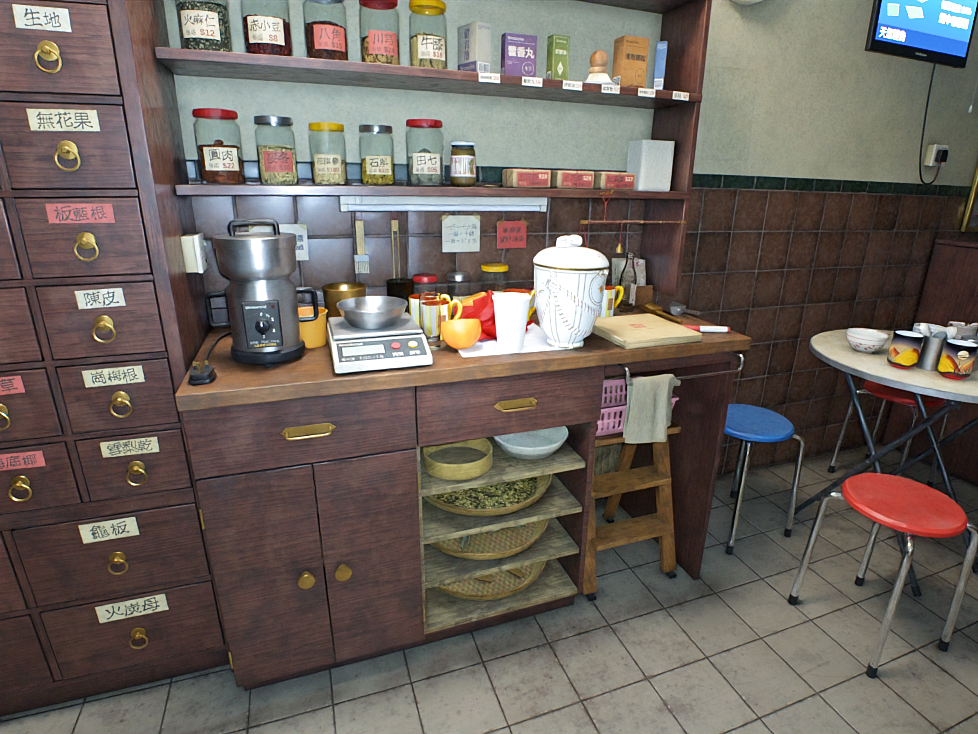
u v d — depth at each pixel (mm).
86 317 1060
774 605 1699
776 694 1394
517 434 1633
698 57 1557
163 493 1221
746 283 2149
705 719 1326
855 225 2264
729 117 1889
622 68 1548
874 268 2386
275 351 1181
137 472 1182
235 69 1232
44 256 1004
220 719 1296
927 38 1936
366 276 1622
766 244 2124
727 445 2401
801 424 2533
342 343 1183
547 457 1512
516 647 1531
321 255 1559
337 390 1131
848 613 1667
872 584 1792
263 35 1216
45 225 990
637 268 1863
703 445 1700
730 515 2169
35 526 1147
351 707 1340
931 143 2277
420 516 1348
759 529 2082
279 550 1220
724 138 1908
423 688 1398
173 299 1108
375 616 1370
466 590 1602
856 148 2137
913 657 1505
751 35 1821
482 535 1625
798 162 2056
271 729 1277
